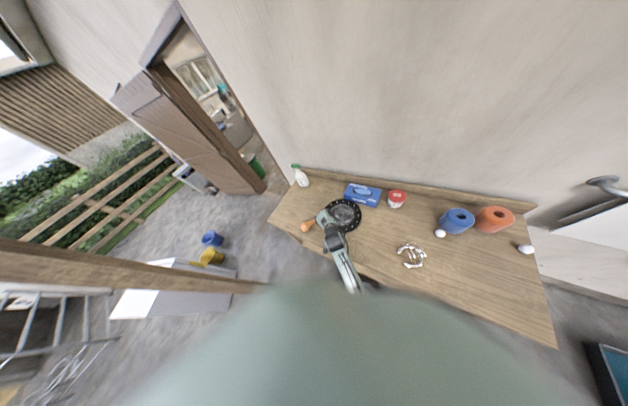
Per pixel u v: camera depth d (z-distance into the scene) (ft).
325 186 3.861
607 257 2.141
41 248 1.338
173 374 0.172
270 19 1.783
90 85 7.533
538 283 1.686
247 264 6.268
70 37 4.349
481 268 1.945
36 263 1.253
